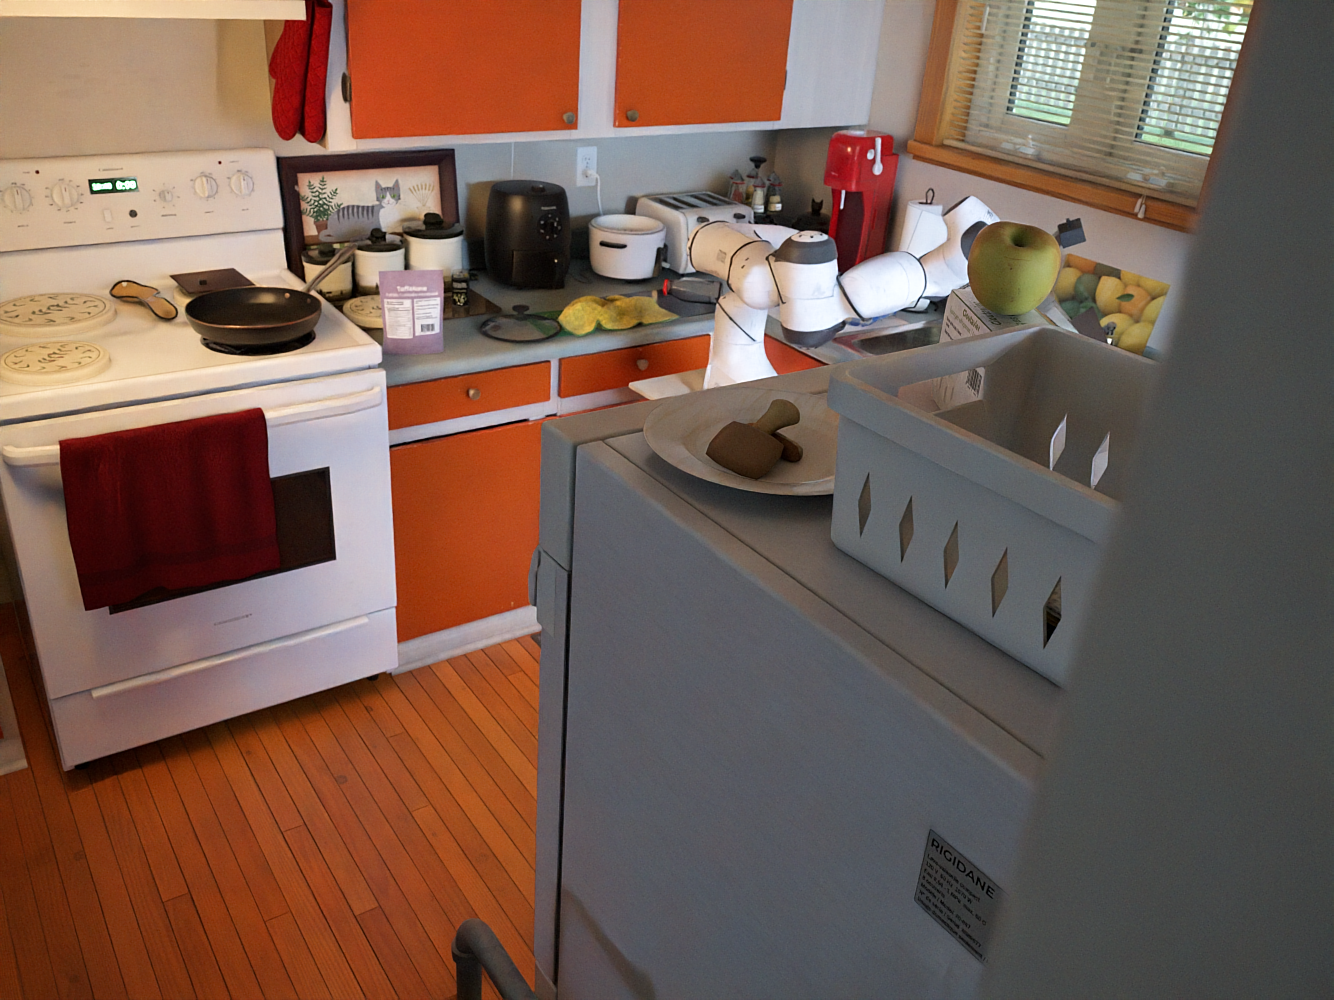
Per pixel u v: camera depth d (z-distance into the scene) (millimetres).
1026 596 614
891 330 2986
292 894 2248
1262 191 91
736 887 795
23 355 2225
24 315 2425
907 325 3028
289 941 2147
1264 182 91
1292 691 98
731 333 2441
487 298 3014
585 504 863
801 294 2079
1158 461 104
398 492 2688
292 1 2279
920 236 3073
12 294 2561
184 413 2237
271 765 2574
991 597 635
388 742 2671
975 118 3161
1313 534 94
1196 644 105
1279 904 103
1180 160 2726
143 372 2241
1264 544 97
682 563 765
